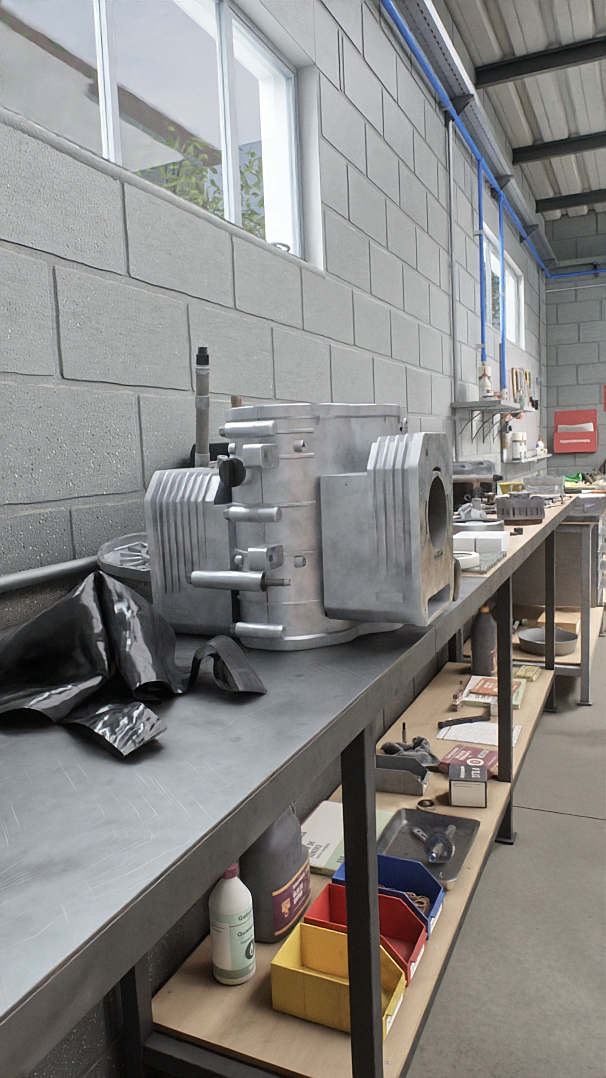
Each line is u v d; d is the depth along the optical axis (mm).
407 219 2988
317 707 707
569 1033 1532
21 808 522
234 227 1724
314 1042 1293
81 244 1255
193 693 764
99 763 596
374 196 2614
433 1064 1471
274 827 1575
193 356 1574
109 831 485
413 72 3045
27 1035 338
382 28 2679
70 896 413
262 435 877
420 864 1675
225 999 1407
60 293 1210
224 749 615
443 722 2731
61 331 1214
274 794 570
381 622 984
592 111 4760
